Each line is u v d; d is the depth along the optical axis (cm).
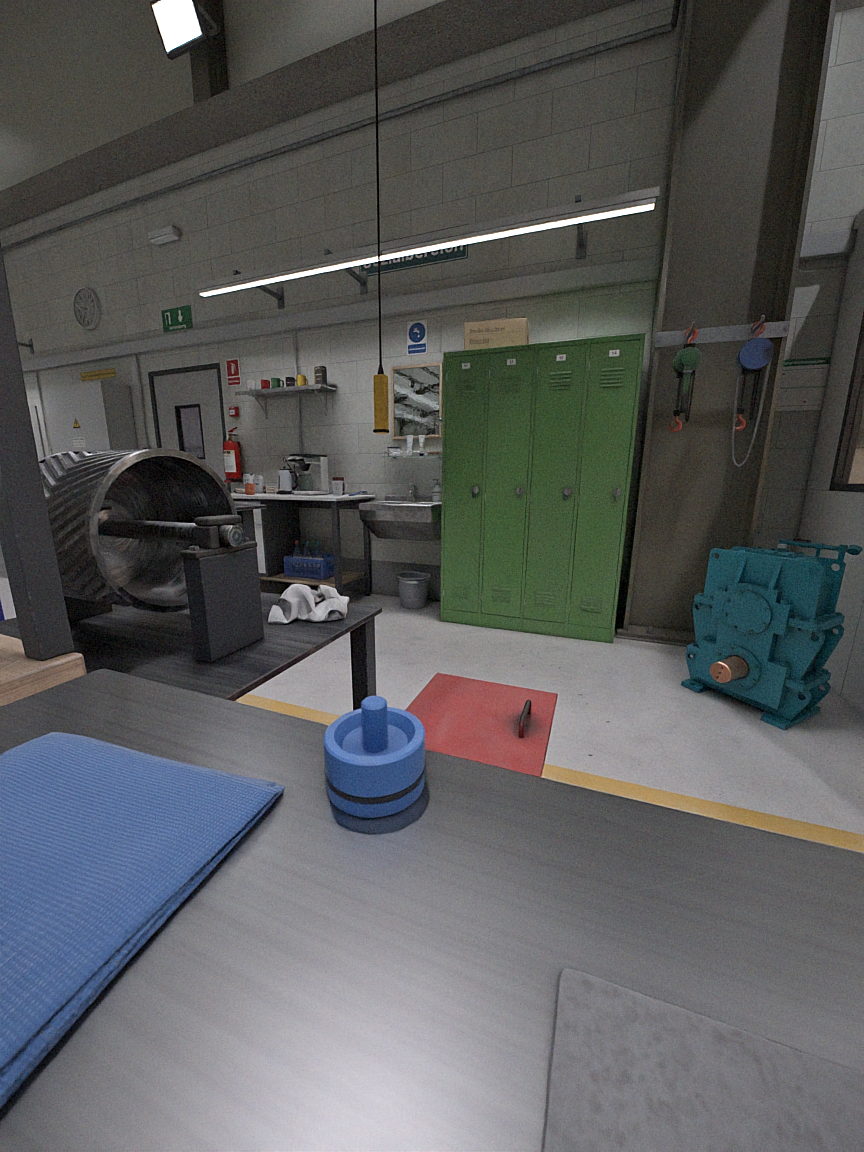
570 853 18.1
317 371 353.8
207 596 77.0
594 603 276.2
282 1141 9.9
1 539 39.3
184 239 389.1
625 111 256.2
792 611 178.6
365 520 331.4
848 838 124.7
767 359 223.0
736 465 261.1
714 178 236.4
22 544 38.9
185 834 17.9
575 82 262.0
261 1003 12.7
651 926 15.0
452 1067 11.3
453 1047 11.7
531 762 80.8
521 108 275.1
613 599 271.5
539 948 14.3
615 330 282.7
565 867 17.4
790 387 255.6
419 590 344.4
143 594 94.6
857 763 158.7
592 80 258.7
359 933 14.8
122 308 433.1
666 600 291.3
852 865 17.4
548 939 14.6
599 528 265.8
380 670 236.5
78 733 26.3
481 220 297.7
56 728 26.7
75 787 20.7
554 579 282.4
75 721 27.5
